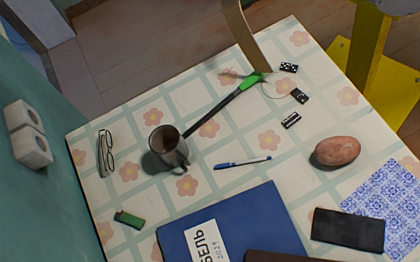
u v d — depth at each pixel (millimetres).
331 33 2018
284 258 818
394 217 851
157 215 949
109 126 1091
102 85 2131
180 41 2174
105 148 1061
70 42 2321
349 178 907
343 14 2059
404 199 864
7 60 1021
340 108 991
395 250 821
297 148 963
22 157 777
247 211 898
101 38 2291
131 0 2390
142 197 977
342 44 1949
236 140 1002
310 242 859
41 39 2249
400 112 1745
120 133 1074
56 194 876
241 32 951
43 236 723
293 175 934
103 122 1100
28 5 2055
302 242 862
